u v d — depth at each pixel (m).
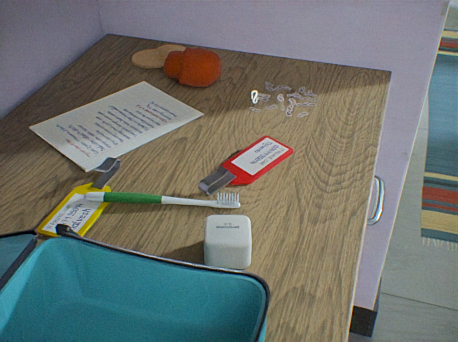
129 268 0.492
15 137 0.786
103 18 1.084
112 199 0.658
